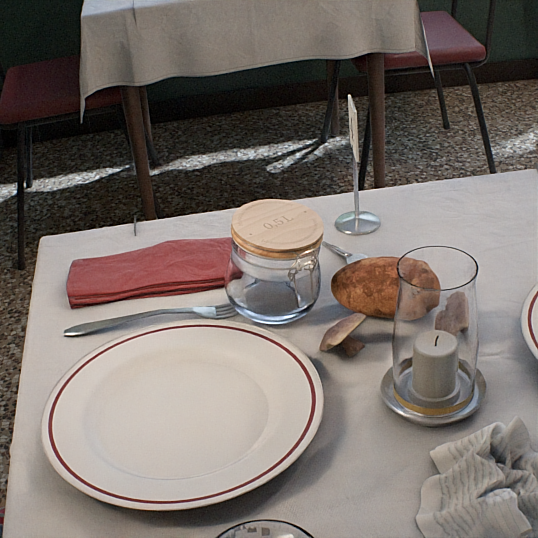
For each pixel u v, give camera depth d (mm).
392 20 2188
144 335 945
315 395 841
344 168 2941
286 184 2880
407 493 754
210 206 2801
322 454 805
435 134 3108
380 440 813
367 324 963
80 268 1092
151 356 923
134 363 916
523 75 3477
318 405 828
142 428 842
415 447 800
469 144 3022
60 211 2869
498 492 711
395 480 768
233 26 2154
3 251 2687
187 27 2144
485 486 714
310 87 3399
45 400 901
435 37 2590
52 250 1155
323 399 833
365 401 860
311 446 815
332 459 798
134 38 2135
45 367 947
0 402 2081
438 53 2501
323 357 923
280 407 839
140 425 846
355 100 3421
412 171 2885
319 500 757
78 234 1184
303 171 2947
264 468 767
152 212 2491
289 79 3378
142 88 2966
